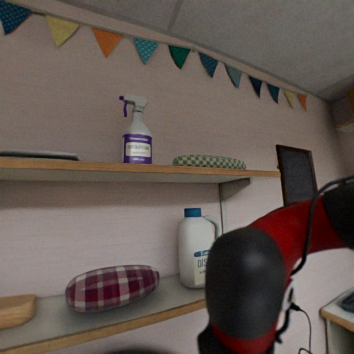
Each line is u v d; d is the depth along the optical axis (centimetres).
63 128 50.9
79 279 35.9
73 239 47.2
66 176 40.1
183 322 55.5
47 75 51.1
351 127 110.5
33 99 48.5
